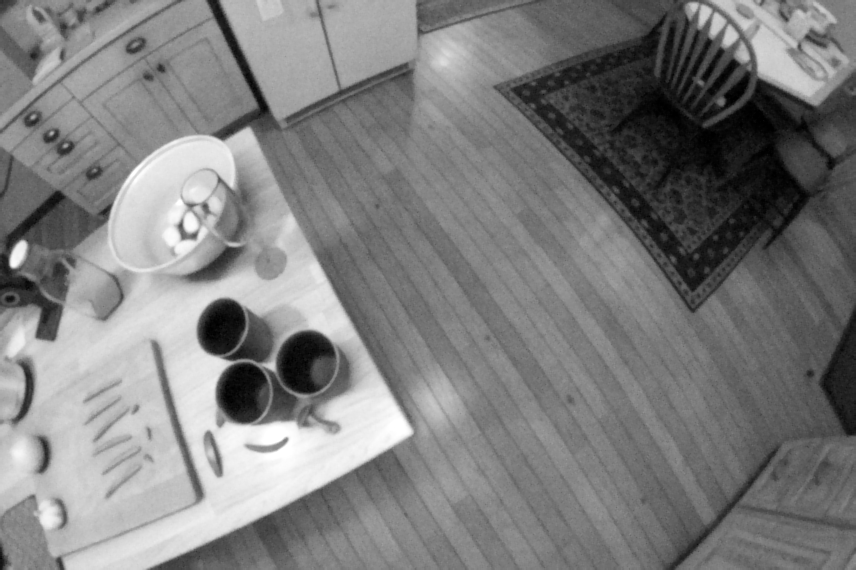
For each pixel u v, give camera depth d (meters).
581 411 1.294
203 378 0.503
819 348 1.255
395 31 1.632
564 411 1.300
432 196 1.656
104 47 1.038
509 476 1.233
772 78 0.940
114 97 1.245
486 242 1.561
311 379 0.487
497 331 1.426
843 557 0.448
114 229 0.486
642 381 1.311
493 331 1.427
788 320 1.327
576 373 1.346
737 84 1.333
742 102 0.981
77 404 0.474
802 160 1.160
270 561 1.154
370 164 1.742
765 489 0.917
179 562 1.144
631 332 1.384
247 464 0.457
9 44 0.810
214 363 0.510
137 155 1.558
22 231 1.842
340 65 1.656
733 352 1.308
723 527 0.934
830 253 1.428
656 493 1.150
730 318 1.363
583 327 1.407
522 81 1.908
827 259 1.417
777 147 1.181
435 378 1.378
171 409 0.479
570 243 1.538
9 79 0.857
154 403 0.472
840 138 1.216
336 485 1.256
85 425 0.461
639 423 1.255
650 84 1.897
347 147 1.792
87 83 1.102
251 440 0.469
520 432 1.287
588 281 1.473
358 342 0.511
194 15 1.180
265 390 0.487
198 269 0.522
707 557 0.873
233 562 1.151
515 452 1.262
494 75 1.941
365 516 1.211
